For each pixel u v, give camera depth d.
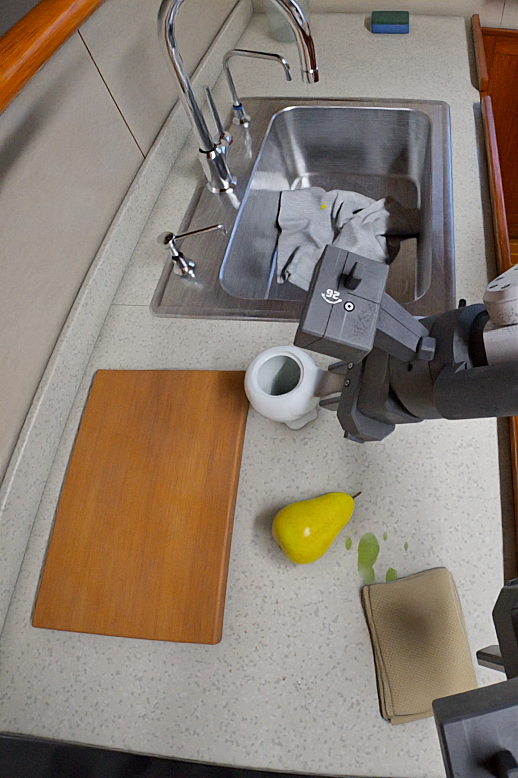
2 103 0.169
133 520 0.476
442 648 0.427
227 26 0.959
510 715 0.166
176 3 0.484
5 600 0.430
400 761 0.388
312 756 0.387
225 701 0.408
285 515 0.451
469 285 0.673
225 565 0.463
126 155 0.670
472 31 1.049
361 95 0.912
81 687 0.403
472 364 0.314
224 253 0.690
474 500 0.520
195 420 0.538
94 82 0.571
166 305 0.640
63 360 0.540
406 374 0.344
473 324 0.325
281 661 0.430
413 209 0.972
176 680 0.414
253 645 0.437
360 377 0.405
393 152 0.977
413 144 0.953
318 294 0.277
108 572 0.446
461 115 0.884
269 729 0.398
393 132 0.934
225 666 0.425
